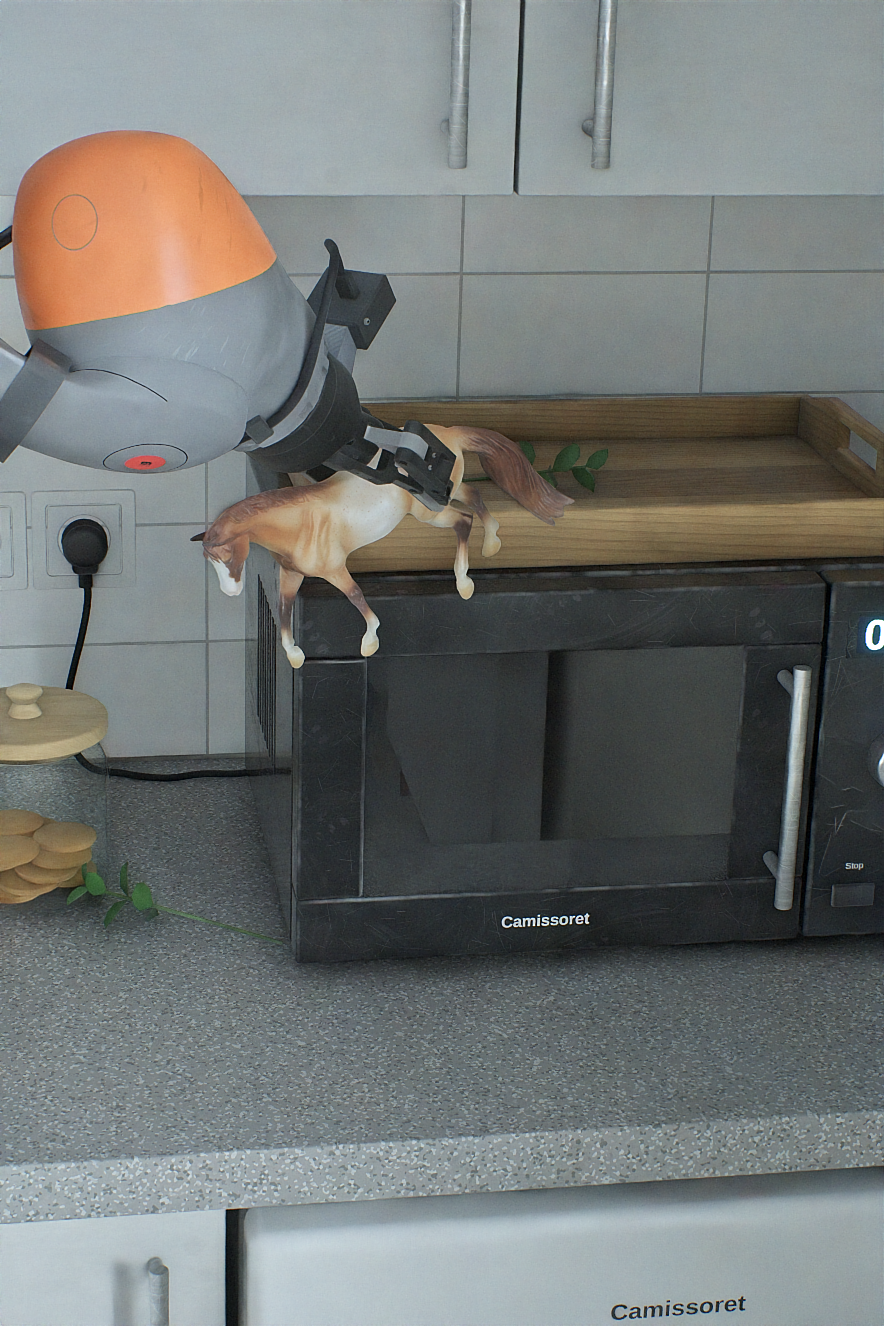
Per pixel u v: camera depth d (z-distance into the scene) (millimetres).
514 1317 1657
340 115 1676
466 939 1799
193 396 1310
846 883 1834
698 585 1739
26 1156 1570
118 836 2008
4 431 1309
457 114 1645
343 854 1761
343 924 1779
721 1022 1754
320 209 2021
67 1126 1603
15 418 1299
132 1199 1581
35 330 1333
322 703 1720
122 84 1646
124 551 2089
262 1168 1588
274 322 1357
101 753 2147
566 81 1693
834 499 1790
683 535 1770
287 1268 1616
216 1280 1657
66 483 2063
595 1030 1739
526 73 1687
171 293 1302
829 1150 1653
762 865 1818
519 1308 1655
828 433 1988
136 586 2102
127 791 2090
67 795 2079
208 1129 1605
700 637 1750
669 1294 1671
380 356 2070
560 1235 1642
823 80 1721
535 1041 1722
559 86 1693
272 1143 1592
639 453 1998
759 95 1718
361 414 1509
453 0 1624
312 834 1752
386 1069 1681
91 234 1300
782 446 2029
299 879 1762
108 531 2082
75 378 1297
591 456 1903
